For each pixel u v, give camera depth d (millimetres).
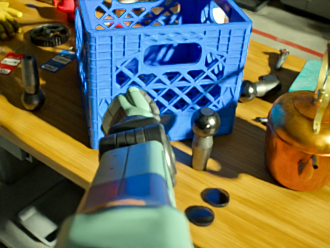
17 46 1337
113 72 873
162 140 471
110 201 250
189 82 936
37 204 1631
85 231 213
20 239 1524
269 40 3401
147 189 277
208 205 876
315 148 821
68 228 220
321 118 819
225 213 861
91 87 887
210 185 920
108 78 882
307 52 3291
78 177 927
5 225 1567
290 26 3642
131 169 342
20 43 1353
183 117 984
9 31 1362
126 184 301
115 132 540
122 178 321
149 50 1236
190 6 1186
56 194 1696
